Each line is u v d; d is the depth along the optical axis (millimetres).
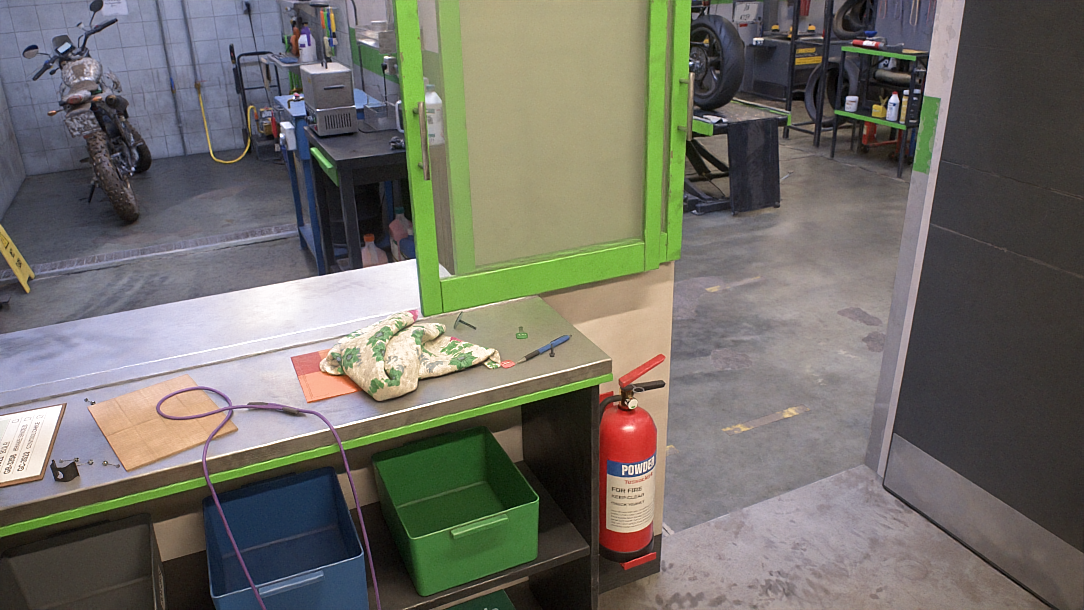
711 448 2824
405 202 4154
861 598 2147
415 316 1489
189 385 1357
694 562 2300
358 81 4842
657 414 2041
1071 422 1930
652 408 2026
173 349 1493
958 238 2135
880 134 7370
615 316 1869
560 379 1387
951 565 2248
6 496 1084
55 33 6519
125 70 6846
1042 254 1919
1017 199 1953
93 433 1230
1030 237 1940
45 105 6677
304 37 5687
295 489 1623
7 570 1399
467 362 1384
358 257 3390
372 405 1291
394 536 1619
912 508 2486
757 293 4062
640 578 2245
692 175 6169
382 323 1428
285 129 3978
